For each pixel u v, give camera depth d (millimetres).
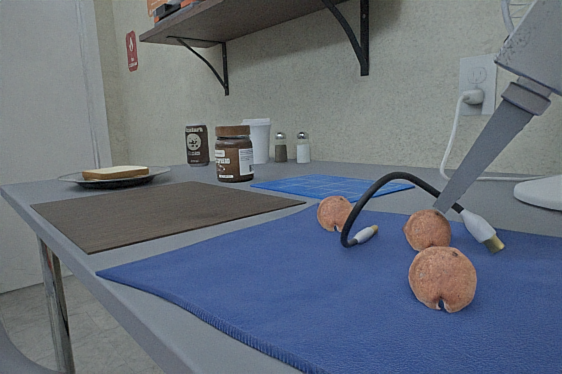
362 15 940
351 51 987
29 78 2023
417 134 882
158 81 1866
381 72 930
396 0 874
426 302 233
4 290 2051
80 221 492
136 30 1976
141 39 1306
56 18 2073
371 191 293
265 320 227
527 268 286
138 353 1463
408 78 879
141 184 806
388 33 901
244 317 230
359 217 454
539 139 703
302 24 1102
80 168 2230
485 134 284
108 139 2229
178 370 206
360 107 991
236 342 210
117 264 339
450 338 202
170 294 266
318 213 407
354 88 997
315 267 306
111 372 1356
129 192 697
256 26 1182
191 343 211
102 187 763
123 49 2145
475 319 220
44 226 488
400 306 238
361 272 293
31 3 1993
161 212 523
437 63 824
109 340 1561
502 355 185
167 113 1842
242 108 1378
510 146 741
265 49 1238
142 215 511
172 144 1849
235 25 1158
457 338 202
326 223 400
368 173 819
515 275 274
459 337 203
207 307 244
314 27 1069
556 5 232
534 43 242
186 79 1655
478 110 770
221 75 1449
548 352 184
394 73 904
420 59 851
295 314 234
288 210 514
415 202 528
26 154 2050
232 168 761
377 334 208
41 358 1457
